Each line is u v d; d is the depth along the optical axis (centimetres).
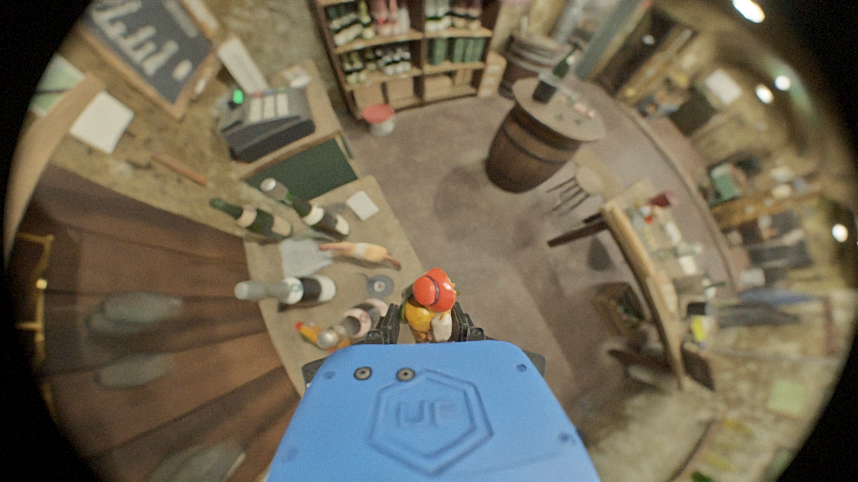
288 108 60.0
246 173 66.3
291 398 39.9
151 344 14.9
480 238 161.2
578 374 129.4
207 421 16.0
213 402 20.0
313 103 80.5
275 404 33.7
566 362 132.8
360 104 170.7
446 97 204.0
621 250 99.3
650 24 138.9
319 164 89.1
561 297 150.5
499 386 5.8
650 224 93.0
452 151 187.9
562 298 150.2
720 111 174.5
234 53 49.1
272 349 46.1
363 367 6.7
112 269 12.2
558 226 171.3
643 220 91.7
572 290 153.0
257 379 34.3
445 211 166.3
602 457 69.7
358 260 58.6
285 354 47.1
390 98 179.8
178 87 31.3
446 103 213.5
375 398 5.2
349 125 191.2
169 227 28.1
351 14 90.7
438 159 183.3
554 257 161.3
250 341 40.0
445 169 180.0
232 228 55.1
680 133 291.8
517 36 141.9
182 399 14.7
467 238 160.3
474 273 151.7
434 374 6.5
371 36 105.0
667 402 75.9
